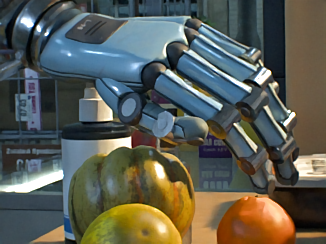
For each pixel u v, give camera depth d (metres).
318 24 1.043
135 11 2.309
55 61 0.648
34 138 2.457
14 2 0.691
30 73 2.458
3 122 2.494
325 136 1.051
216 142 1.353
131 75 0.597
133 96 0.600
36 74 2.454
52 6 0.667
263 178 0.590
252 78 0.598
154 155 0.625
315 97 1.051
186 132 0.562
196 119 0.564
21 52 0.671
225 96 0.589
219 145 1.353
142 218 0.509
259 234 0.629
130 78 0.598
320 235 0.759
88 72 0.627
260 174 0.587
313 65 1.048
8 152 2.401
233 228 0.637
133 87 0.602
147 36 0.615
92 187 0.621
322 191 0.780
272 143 0.591
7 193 1.112
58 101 2.443
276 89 0.633
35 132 2.462
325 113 1.049
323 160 0.909
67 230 0.716
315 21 1.044
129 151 0.628
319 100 1.050
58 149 2.365
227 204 0.929
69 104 2.435
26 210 1.109
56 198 1.095
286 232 0.637
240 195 0.987
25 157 2.390
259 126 0.588
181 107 0.585
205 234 0.775
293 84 1.055
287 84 1.059
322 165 0.868
